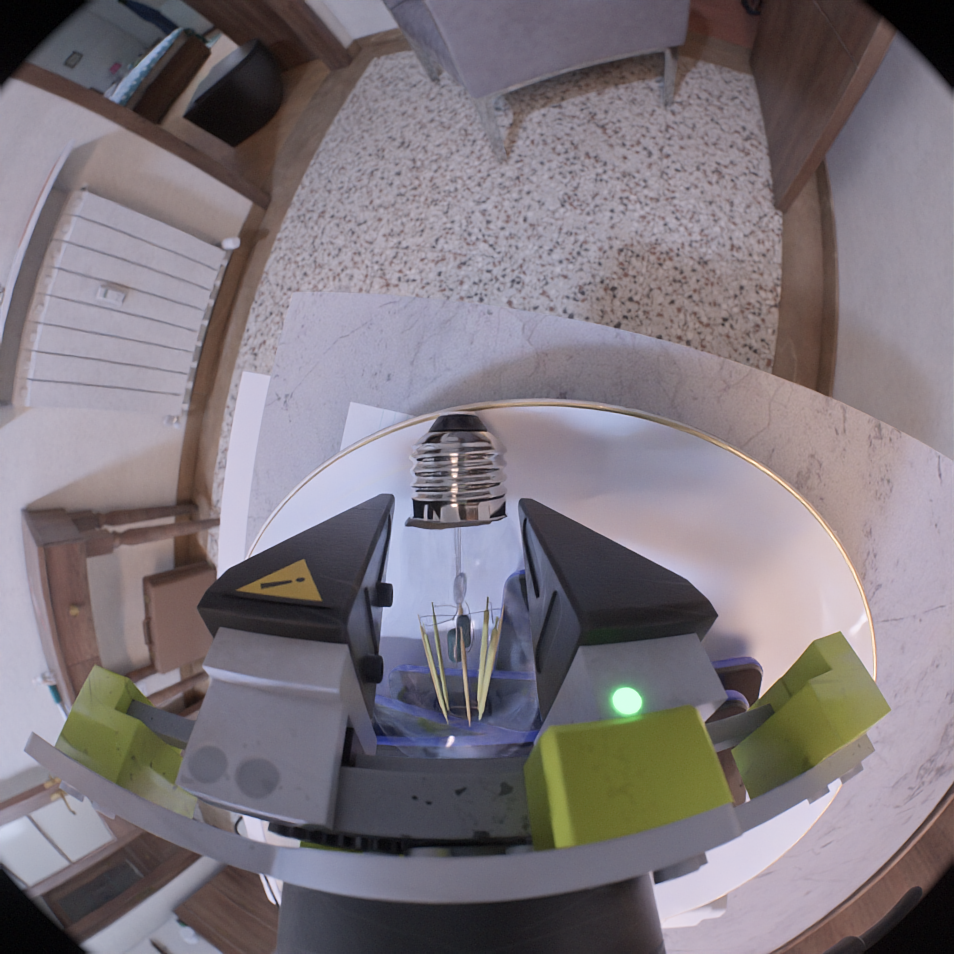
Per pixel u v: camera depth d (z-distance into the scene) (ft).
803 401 0.416
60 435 2.538
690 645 0.184
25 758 1.617
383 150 3.611
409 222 3.544
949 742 0.255
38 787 1.433
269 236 4.116
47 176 1.248
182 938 2.588
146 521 3.955
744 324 2.725
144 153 2.139
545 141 3.091
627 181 2.907
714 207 2.687
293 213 3.997
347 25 3.096
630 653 0.182
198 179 2.975
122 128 1.697
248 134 4.256
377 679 0.213
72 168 1.464
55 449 2.505
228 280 4.109
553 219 3.141
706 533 0.374
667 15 1.358
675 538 0.402
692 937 0.431
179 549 4.563
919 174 0.763
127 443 3.461
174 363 3.542
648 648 0.184
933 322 1.034
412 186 3.521
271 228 4.108
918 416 1.226
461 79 2.112
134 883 2.799
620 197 2.945
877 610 0.375
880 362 1.632
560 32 1.639
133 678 3.618
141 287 2.768
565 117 3.002
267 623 0.169
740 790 0.276
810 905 0.319
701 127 2.587
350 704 0.174
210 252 3.409
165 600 3.687
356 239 3.728
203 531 4.598
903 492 0.360
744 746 0.187
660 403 0.478
